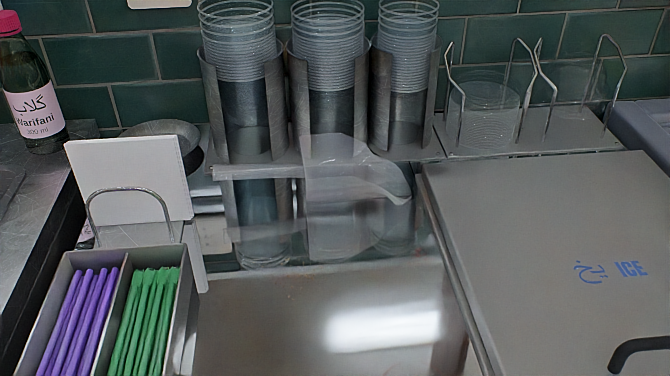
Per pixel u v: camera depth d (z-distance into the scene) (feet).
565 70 2.944
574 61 2.921
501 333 1.725
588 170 2.397
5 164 2.475
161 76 2.764
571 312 1.787
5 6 2.498
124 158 2.084
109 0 2.523
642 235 2.068
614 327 1.738
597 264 1.954
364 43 2.534
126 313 1.795
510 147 2.690
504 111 2.964
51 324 1.799
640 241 2.043
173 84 2.792
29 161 2.491
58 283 1.871
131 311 1.812
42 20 2.548
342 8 2.641
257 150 2.699
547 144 2.707
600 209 2.190
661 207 2.195
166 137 2.052
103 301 1.836
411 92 2.790
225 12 2.602
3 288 1.889
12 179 2.450
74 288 1.889
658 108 2.922
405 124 2.872
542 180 2.345
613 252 2.000
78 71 2.706
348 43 2.620
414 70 2.716
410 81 2.758
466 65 2.882
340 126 2.865
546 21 2.772
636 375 1.602
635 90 3.056
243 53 2.639
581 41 2.853
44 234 2.145
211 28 2.647
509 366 1.631
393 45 2.651
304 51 2.628
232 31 2.659
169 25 2.617
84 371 1.626
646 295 1.839
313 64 2.693
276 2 2.596
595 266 1.946
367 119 2.917
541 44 2.685
